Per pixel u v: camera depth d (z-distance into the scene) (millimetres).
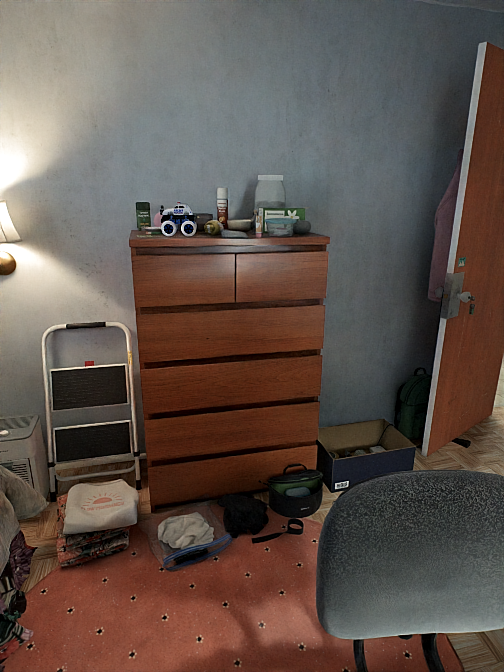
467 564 837
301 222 1877
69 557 1699
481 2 2119
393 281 2513
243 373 1897
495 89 1976
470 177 2022
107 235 2063
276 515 2001
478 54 1875
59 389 2092
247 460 2034
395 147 2282
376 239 2409
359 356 2606
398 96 2207
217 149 2071
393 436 2420
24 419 2027
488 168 2108
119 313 2184
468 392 2604
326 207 2285
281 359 1922
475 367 2580
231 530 1869
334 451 2469
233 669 1349
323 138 2177
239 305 1827
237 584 1644
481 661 1386
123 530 1795
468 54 2232
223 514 2003
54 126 1882
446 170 2391
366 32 2081
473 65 2255
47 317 2105
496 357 2750
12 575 1524
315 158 2197
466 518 806
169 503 2053
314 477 1962
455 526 809
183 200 2101
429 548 817
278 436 2037
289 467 2033
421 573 838
